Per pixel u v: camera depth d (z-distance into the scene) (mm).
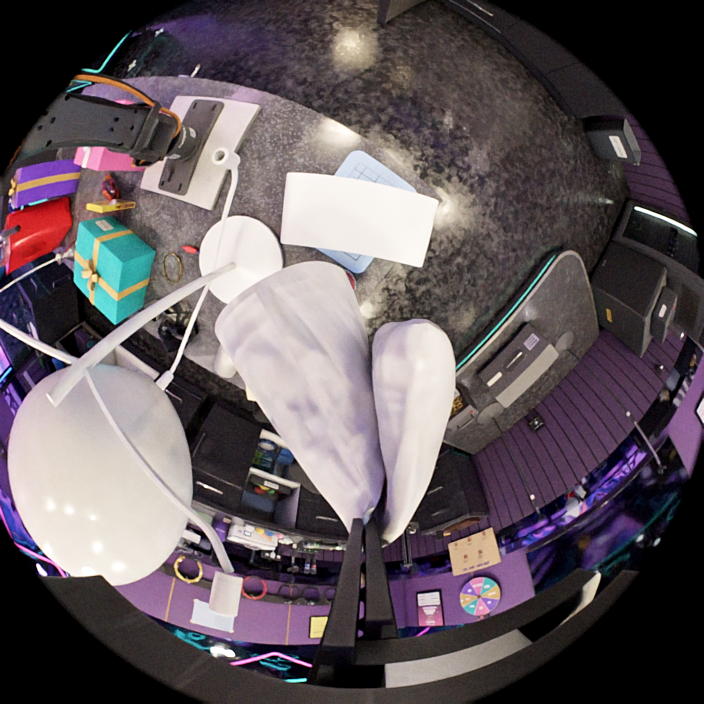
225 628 530
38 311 545
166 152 172
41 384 70
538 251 911
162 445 151
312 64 457
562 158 523
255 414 1032
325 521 1287
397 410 72
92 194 222
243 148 247
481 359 1208
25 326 584
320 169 275
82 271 228
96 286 266
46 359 727
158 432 154
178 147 183
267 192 294
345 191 170
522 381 992
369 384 113
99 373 129
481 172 736
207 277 255
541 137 498
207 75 406
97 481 73
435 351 64
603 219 629
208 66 362
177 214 299
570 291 900
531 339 977
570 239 812
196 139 204
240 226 309
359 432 96
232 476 1183
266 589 935
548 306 979
